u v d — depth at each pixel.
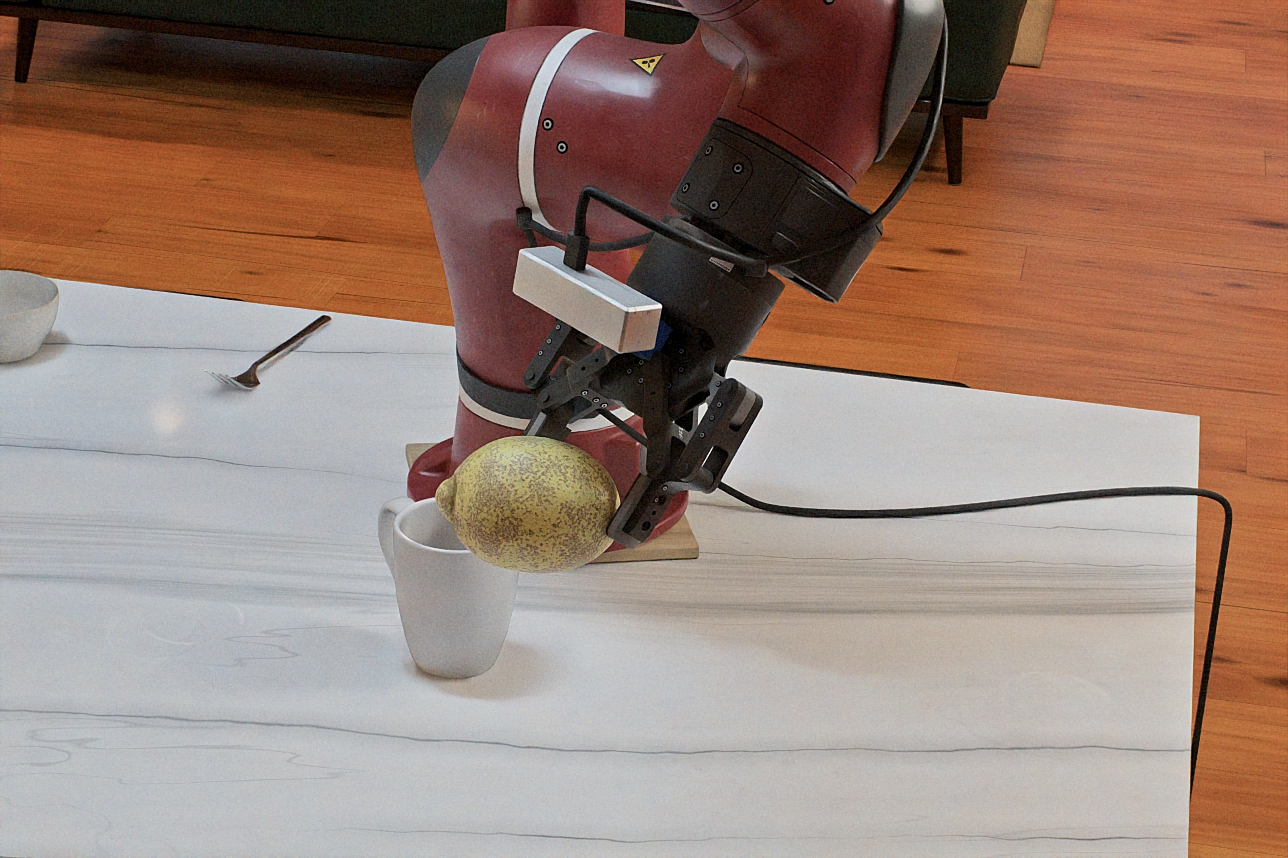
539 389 1.541
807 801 1.741
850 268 1.490
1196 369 4.624
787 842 1.697
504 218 1.882
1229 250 5.145
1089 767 1.794
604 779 1.753
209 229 4.990
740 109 1.481
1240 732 3.549
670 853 1.680
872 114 1.478
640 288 1.483
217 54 5.933
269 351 2.341
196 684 1.835
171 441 2.172
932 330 4.723
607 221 1.819
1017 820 1.733
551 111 1.808
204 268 4.819
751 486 2.149
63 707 1.801
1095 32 6.407
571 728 1.807
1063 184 5.436
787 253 1.469
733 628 1.940
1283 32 6.480
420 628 1.837
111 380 2.272
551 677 1.866
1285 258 5.121
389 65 5.922
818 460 2.198
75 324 2.373
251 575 1.977
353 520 2.063
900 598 1.993
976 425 2.273
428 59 5.462
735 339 1.484
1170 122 5.824
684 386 1.477
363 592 1.962
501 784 1.742
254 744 1.771
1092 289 4.932
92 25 5.569
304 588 1.963
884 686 1.877
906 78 1.480
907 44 1.472
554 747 1.785
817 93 1.464
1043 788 1.768
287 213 5.083
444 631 1.830
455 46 5.437
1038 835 1.718
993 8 5.189
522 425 2.001
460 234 1.937
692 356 1.481
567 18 1.902
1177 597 2.015
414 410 2.247
